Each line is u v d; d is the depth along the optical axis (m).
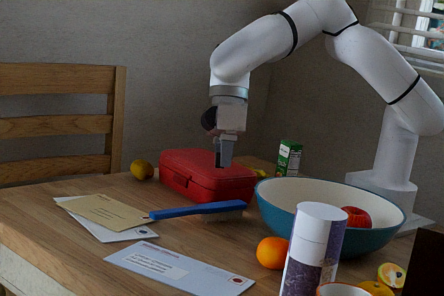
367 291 0.892
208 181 1.380
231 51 1.268
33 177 1.720
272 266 1.125
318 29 1.330
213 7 2.191
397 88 1.282
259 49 1.267
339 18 1.330
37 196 1.312
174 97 2.177
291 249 0.985
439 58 1.959
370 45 1.254
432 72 1.974
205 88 2.273
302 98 2.430
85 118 1.791
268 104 2.535
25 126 1.672
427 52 2.014
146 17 1.997
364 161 2.283
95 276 1.021
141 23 1.989
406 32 2.020
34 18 1.725
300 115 2.442
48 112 1.838
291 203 1.402
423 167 2.144
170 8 2.056
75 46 1.841
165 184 1.501
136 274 1.049
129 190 1.431
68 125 1.765
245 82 1.326
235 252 1.195
